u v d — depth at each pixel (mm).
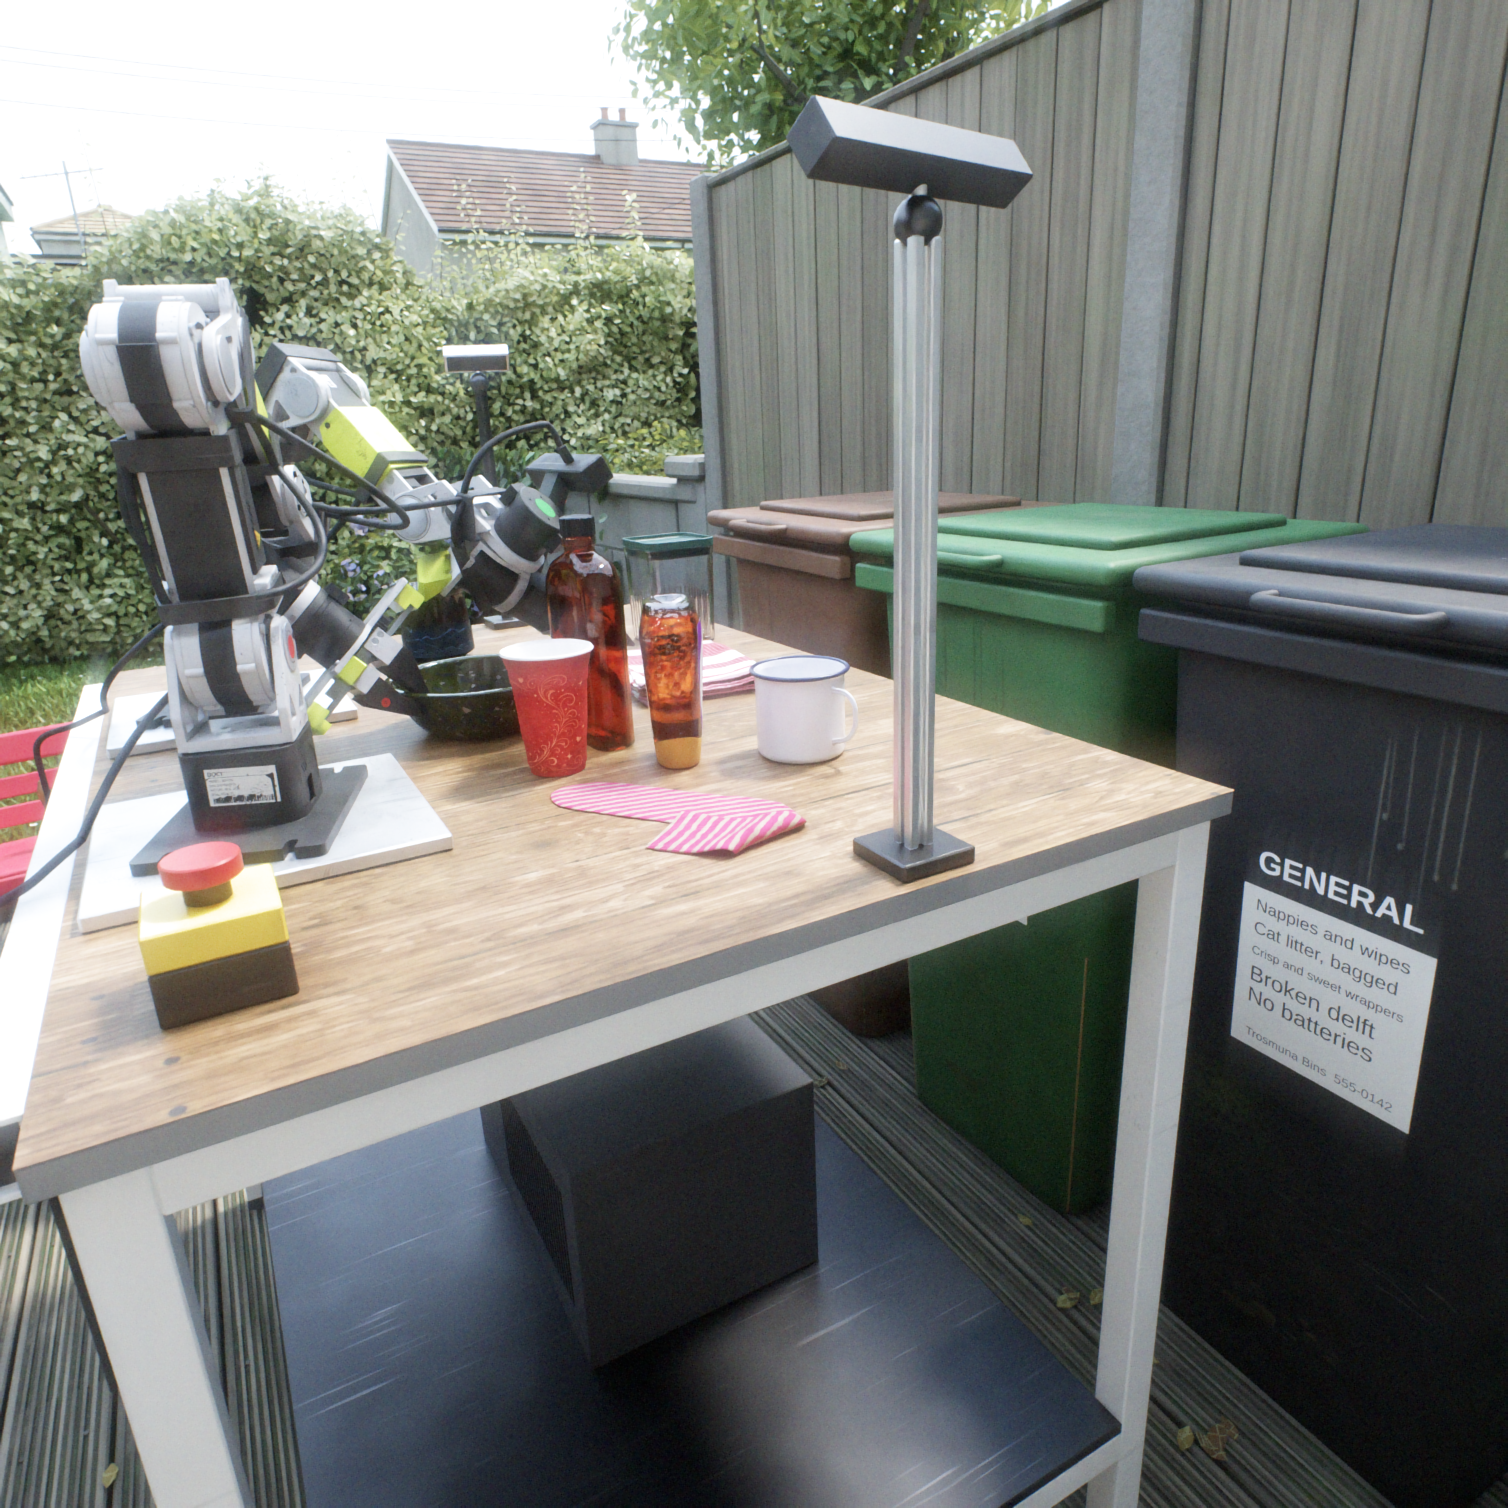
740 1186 1093
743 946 593
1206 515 1407
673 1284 1082
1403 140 1349
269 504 835
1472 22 1255
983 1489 925
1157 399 1732
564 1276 1095
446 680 1093
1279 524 1374
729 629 1475
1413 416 1399
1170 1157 898
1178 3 1563
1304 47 1436
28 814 2512
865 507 1754
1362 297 1431
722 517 1944
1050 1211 1545
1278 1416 1223
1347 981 1023
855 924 632
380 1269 1199
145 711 1118
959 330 2152
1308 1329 1169
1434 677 855
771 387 2853
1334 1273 1119
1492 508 1336
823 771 871
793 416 2779
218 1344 1384
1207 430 1683
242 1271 1502
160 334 627
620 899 654
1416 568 928
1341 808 987
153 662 5676
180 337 632
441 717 972
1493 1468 1109
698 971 582
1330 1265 1121
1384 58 1350
